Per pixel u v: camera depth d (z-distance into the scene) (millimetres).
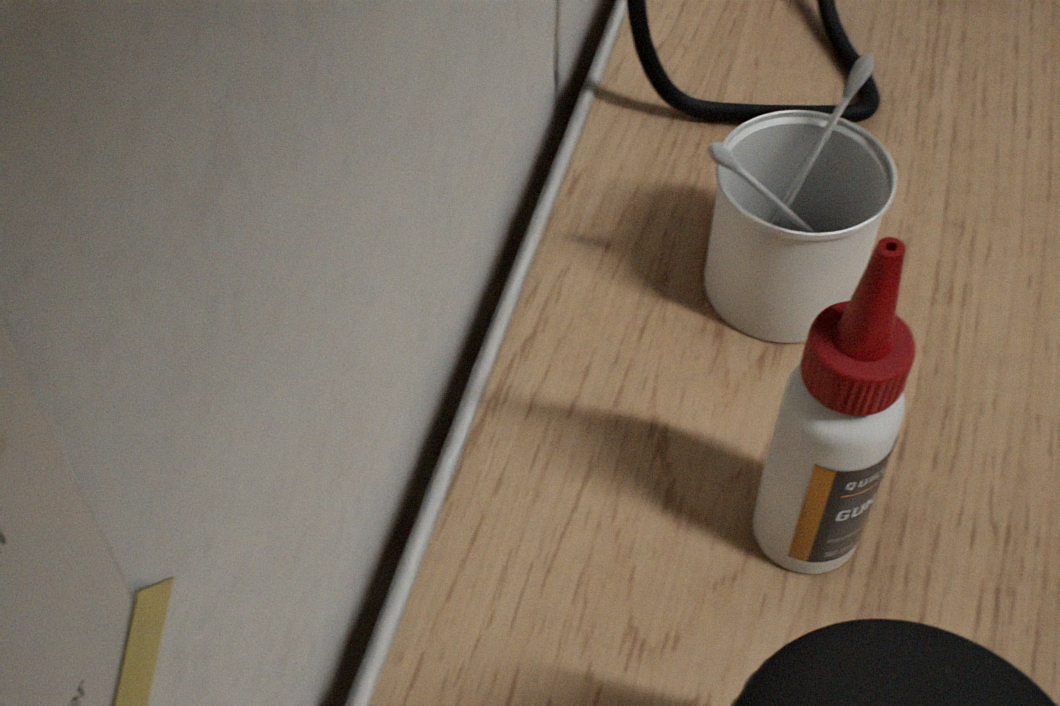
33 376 179
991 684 249
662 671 342
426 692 339
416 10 307
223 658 274
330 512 325
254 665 294
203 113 212
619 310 416
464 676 342
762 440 386
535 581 358
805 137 403
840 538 344
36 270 175
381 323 333
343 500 334
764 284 389
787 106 460
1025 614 351
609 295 420
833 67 486
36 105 167
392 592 354
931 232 435
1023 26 498
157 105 197
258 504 275
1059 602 353
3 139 162
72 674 204
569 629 350
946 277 423
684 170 454
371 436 346
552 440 386
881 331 292
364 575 369
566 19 479
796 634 348
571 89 518
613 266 428
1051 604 353
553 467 381
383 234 319
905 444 384
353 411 326
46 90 168
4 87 160
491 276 448
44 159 171
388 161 310
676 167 455
